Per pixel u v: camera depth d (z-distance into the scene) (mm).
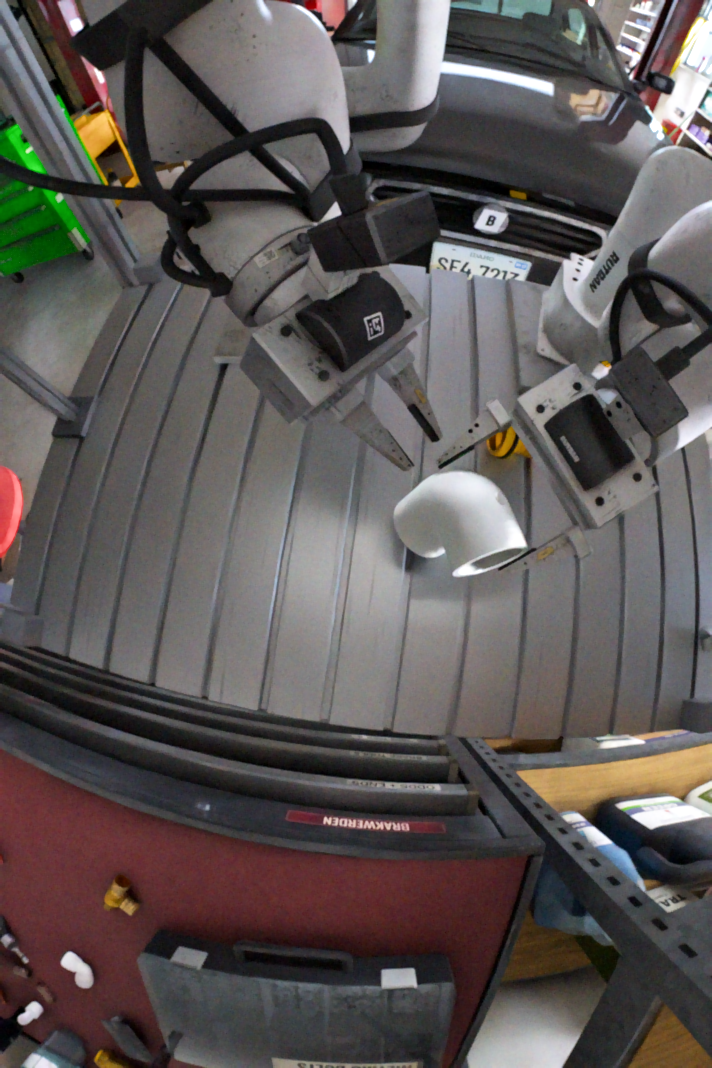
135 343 459
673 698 316
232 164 159
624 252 257
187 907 233
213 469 403
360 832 272
